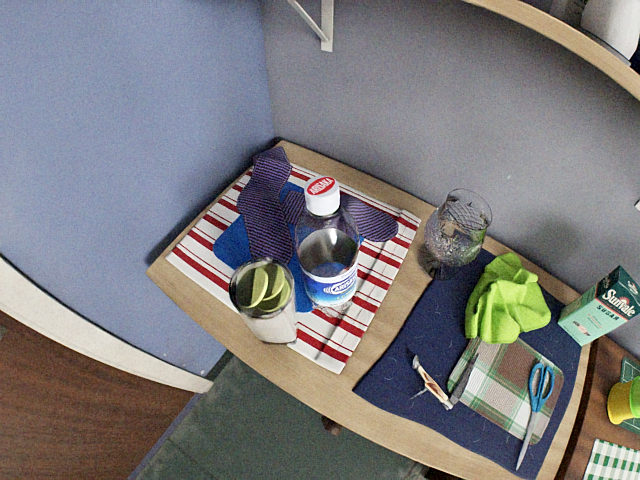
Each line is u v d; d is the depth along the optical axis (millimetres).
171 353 714
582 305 327
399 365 378
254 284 299
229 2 357
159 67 335
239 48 446
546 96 270
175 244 498
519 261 467
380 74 421
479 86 334
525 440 274
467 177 466
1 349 235
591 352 406
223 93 482
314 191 259
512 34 241
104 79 267
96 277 402
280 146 635
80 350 403
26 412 284
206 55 396
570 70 217
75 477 431
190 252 487
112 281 442
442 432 313
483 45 282
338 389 362
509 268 445
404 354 387
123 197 399
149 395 721
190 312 425
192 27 337
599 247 342
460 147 433
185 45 349
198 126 474
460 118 394
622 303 247
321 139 617
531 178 377
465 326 398
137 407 678
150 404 742
